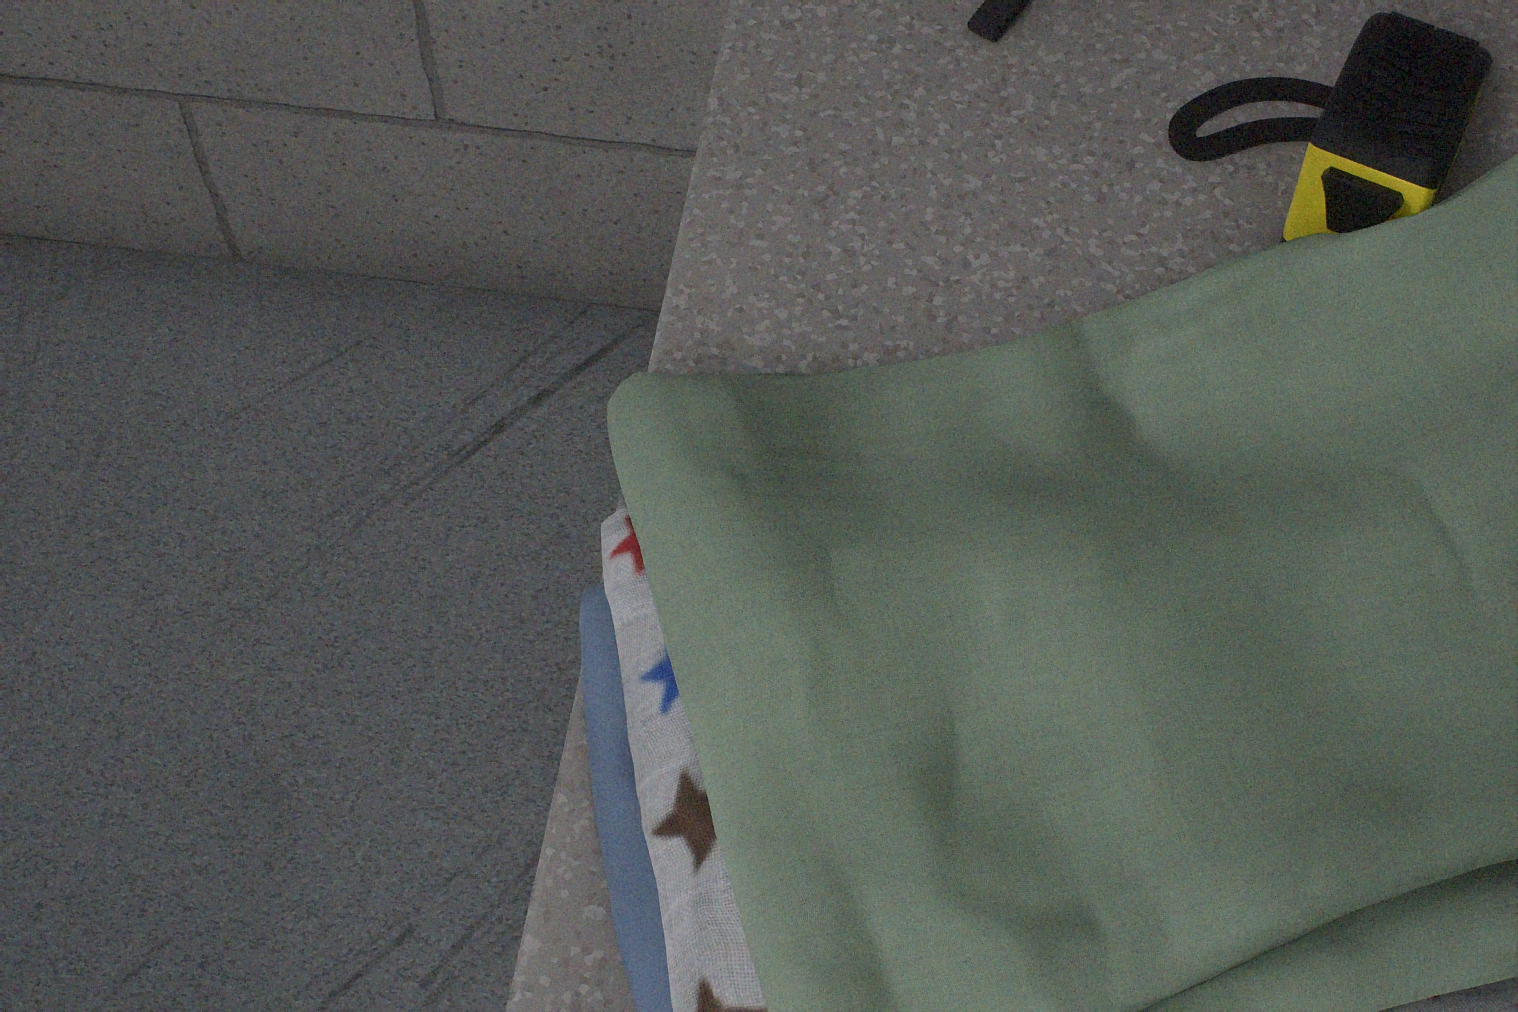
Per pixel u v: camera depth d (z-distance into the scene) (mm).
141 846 1504
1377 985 475
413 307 1739
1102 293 616
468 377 1705
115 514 1639
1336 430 562
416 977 1459
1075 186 636
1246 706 513
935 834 489
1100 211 631
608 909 522
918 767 494
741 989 481
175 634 1588
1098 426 572
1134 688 508
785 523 517
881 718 494
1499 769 504
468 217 1668
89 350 1716
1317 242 579
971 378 581
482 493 1651
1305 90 653
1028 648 506
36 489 1650
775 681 491
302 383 1701
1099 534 525
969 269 620
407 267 1735
